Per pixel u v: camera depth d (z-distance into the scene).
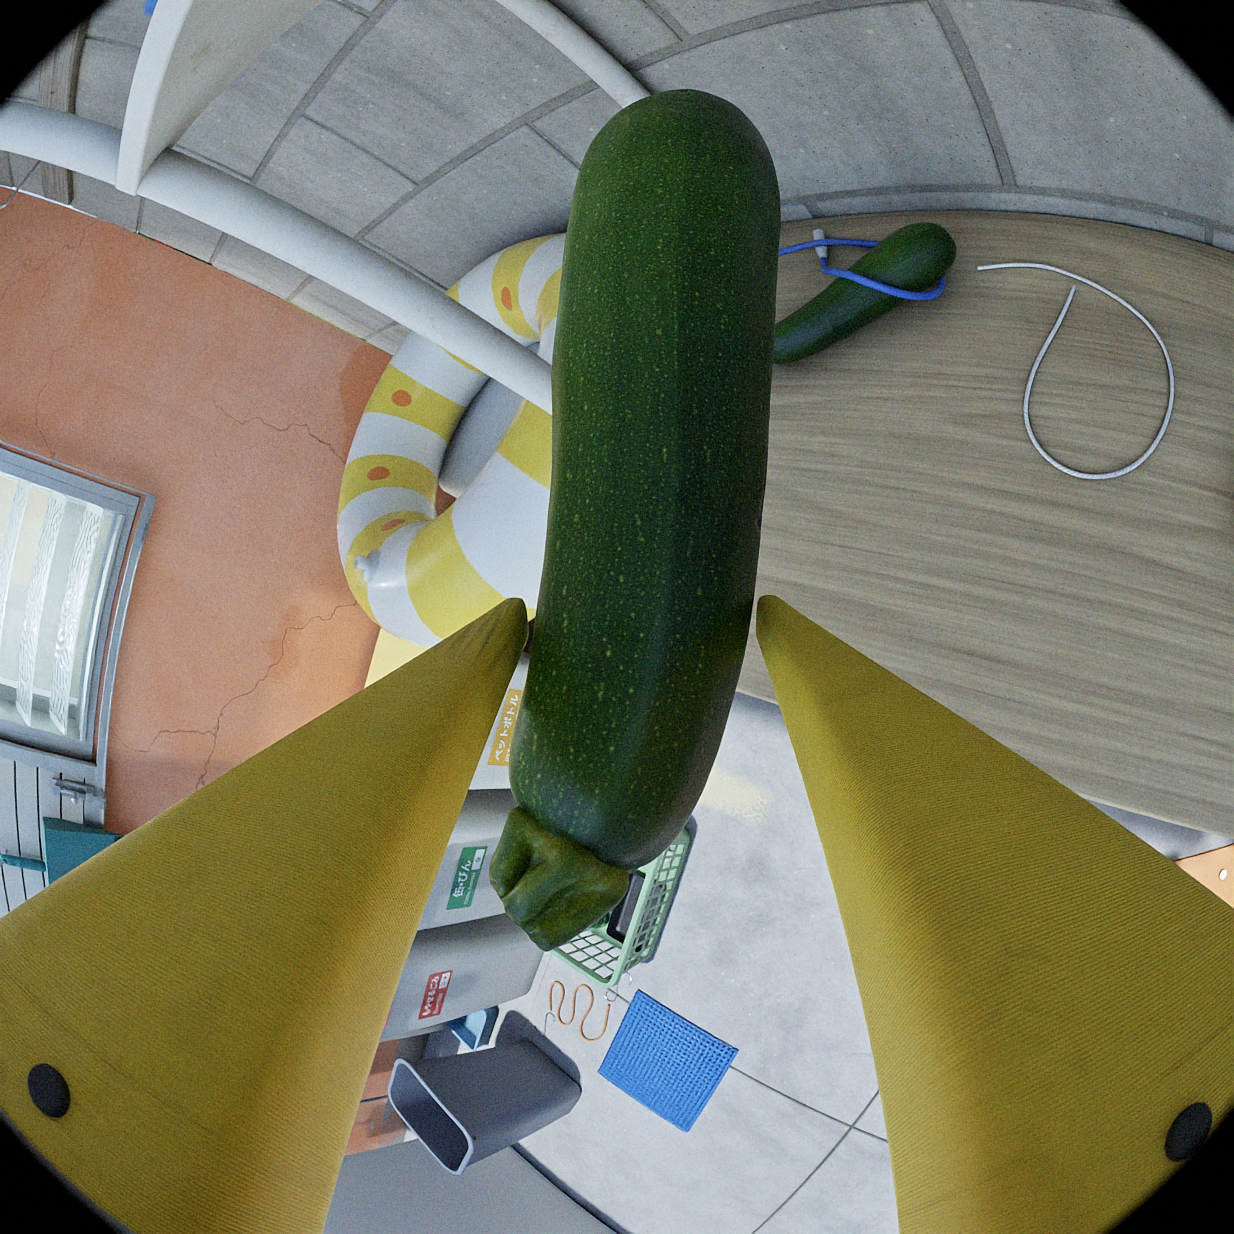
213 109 0.357
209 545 0.956
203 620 0.972
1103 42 0.093
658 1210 0.929
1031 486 0.296
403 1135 1.571
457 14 0.268
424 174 0.519
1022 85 0.186
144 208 0.561
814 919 1.010
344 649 1.229
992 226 0.328
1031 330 0.304
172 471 0.865
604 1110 1.140
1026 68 0.168
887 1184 0.661
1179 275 0.212
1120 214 0.239
